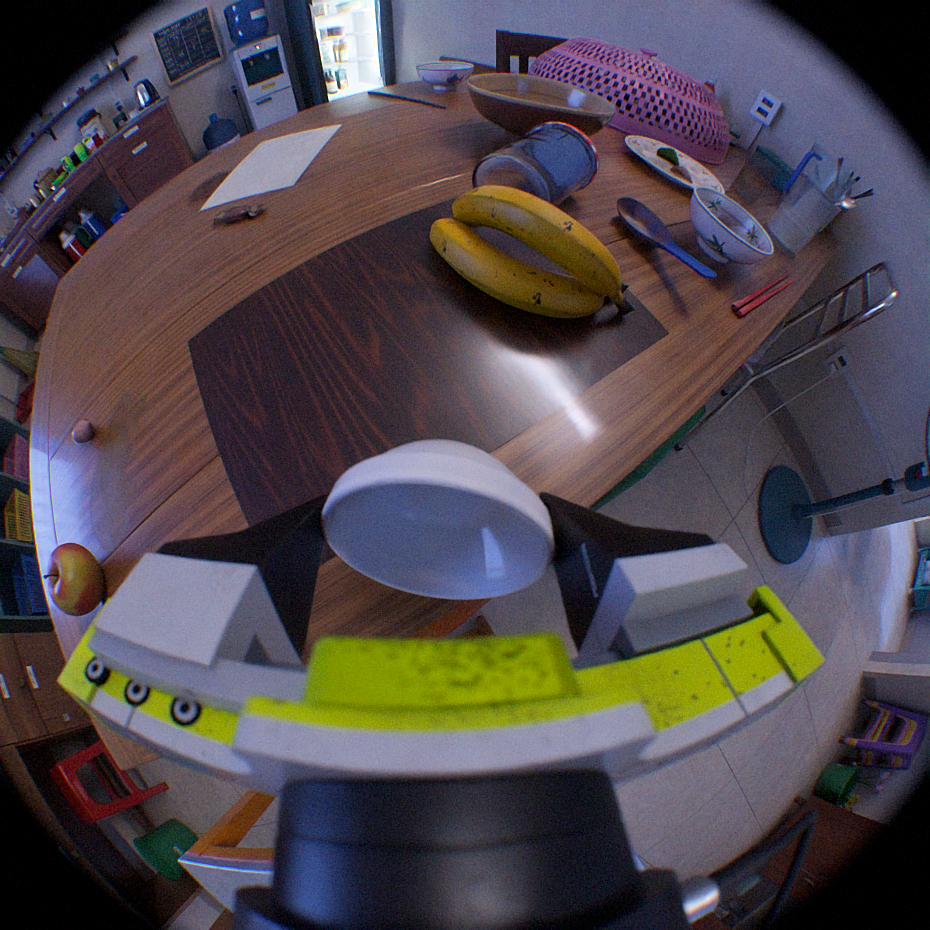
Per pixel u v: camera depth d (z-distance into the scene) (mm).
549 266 259
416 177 293
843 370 652
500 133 337
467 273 223
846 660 805
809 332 745
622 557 78
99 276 268
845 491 834
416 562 149
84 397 217
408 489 139
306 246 260
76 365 227
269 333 233
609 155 339
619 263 268
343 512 122
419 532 151
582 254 183
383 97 390
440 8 664
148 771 607
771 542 930
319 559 112
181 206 298
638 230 283
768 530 940
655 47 402
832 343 672
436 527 152
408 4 688
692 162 346
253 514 199
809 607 891
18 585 616
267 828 624
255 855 121
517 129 286
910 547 962
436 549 151
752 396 1112
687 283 269
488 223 211
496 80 286
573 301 218
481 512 145
